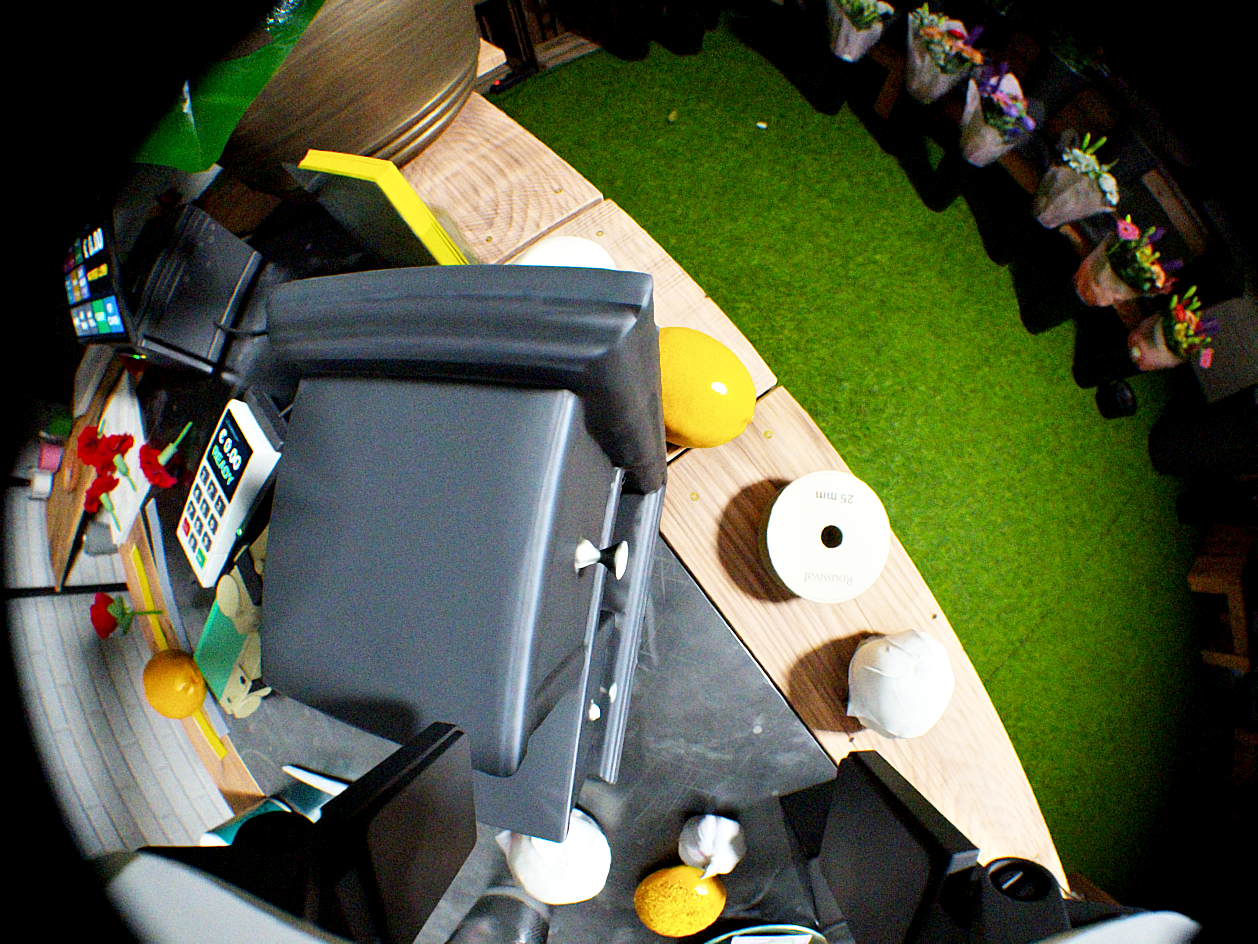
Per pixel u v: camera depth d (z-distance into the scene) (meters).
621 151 1.247
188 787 0.604
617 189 1.237
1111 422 1.218
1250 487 0.754
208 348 0.289
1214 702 1.184
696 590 0.307
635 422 0.130
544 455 0.095
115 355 0.418
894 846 0.053
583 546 0.147
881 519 0.278
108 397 0.314
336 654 0.095
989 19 0.514
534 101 1.243
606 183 1.236
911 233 1.226
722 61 1.258
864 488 0.278
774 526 0.278
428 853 0.059
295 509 0.097
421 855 0.056
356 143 0.232
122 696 0.541
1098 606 1.213
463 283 0.075
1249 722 0.972
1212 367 1.019
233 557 0.308
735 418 0.256
